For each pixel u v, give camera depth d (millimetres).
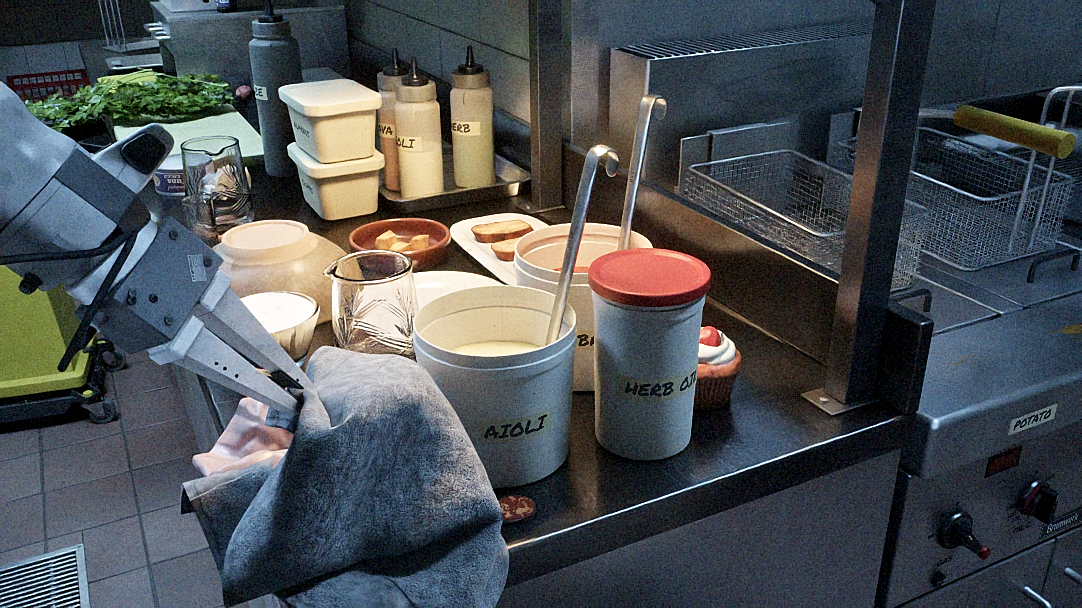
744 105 1447
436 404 728
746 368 1015
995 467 1082
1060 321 1176
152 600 2018
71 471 2455
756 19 1546
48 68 5505
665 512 819
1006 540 1158
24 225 566
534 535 768
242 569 685
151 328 615
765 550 910
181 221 1459
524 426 798
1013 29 1827
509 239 1332
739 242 1108
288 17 2311
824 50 1477
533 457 818
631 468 851
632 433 849
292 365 711
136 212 609
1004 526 1143
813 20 1599
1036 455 1115
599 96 1466
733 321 1119
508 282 1193
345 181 1425
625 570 829
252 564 683
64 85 5333
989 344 1123
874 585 1021
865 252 871
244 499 735
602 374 846
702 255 1181
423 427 718
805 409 938
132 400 2778
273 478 702
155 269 623
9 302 2515
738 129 1398
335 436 662
